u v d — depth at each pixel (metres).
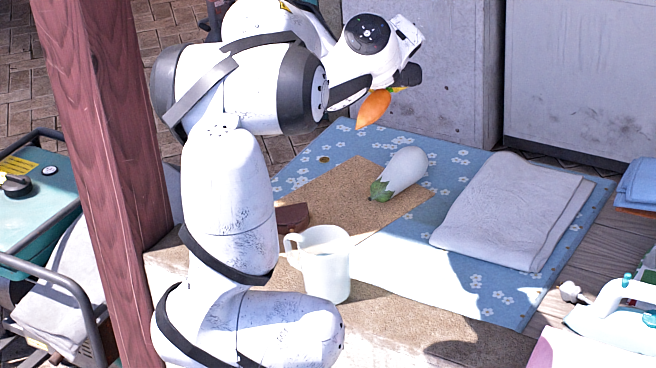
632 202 1.975
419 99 3.835
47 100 4.566
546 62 3.614
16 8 5.446
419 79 1.789
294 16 1.321
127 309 2.094
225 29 1.307
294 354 1.312
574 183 2.175
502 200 2.137
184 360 1.349
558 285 1.945
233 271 1.249
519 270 1.976
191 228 1.244
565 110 3.674
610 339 1.748
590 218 2.096
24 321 2.651
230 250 1.236
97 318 2.592
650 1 3.299
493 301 1.909
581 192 2.155
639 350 1.714
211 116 1.228
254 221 1.228
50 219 2.709
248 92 1.212
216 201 1.202
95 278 2.658
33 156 3.044
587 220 2.090
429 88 3.784
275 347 1.312
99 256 2.047
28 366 2.978
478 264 2.001
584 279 1.954
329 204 2.205
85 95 1.805
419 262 2.021
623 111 3.553
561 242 2.037
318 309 1.326
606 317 1.747
